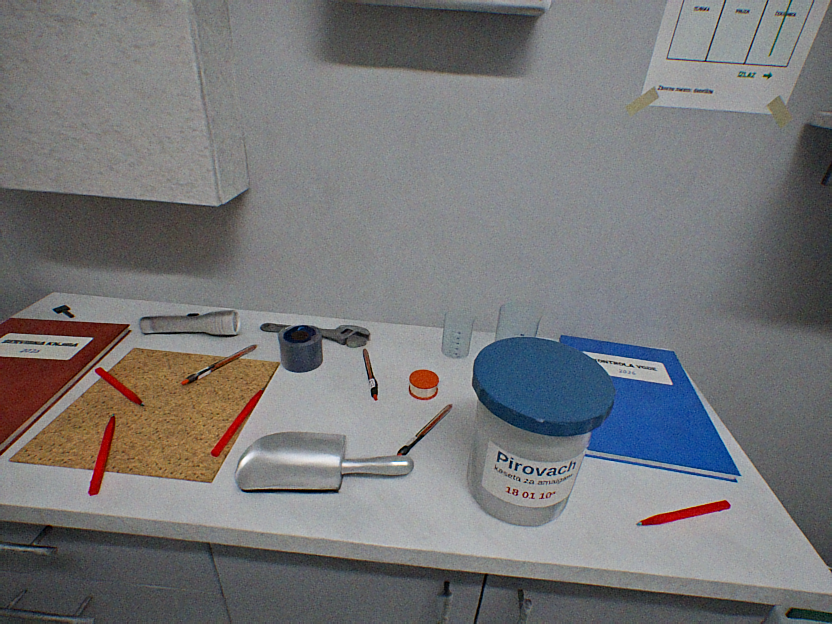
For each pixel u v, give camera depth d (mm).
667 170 723
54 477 543
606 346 849
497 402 446
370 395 709
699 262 794
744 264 790
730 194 734
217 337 819
